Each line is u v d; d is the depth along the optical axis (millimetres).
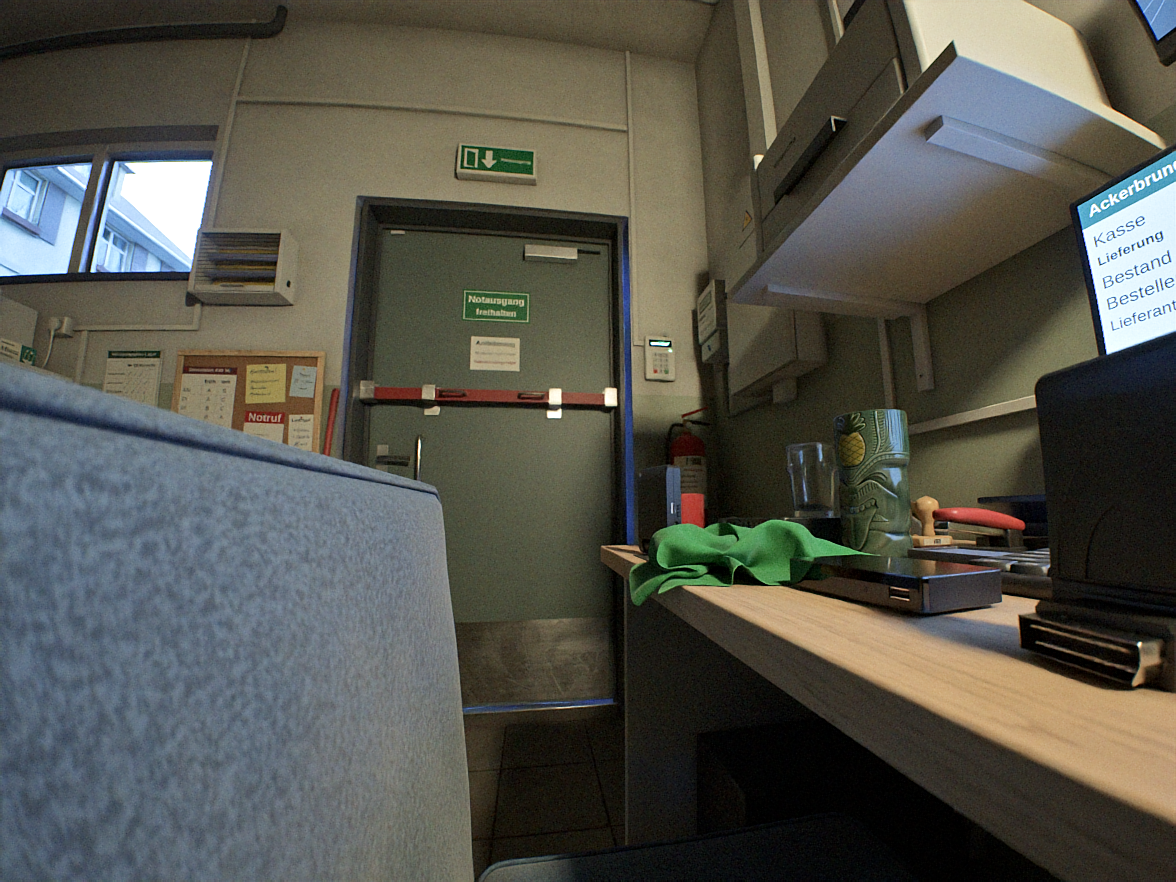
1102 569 144
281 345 1576
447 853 270
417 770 245
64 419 73
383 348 1768
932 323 789
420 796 242
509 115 1789
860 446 464
